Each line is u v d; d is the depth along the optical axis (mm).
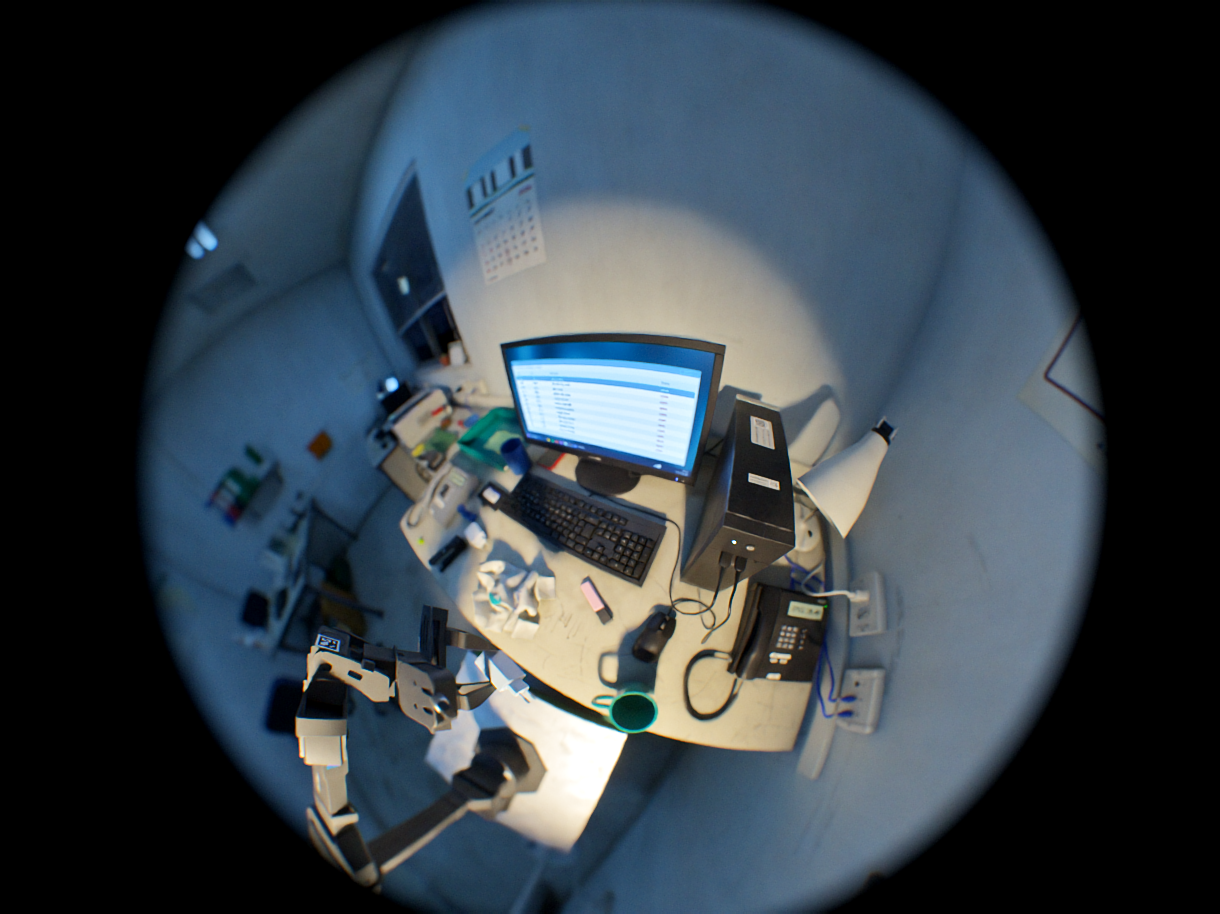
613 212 248
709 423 366
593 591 413
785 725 149
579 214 263
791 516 198
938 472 100
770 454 264
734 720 194
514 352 425
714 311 358
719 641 321
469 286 487
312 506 643
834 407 350
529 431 585
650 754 424
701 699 242
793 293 244
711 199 171
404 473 1066
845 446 388
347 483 1138
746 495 225
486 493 606
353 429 1133
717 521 243
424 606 151
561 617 384
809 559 393
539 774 144
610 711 197
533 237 326
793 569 368
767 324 321
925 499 123
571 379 422
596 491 595
